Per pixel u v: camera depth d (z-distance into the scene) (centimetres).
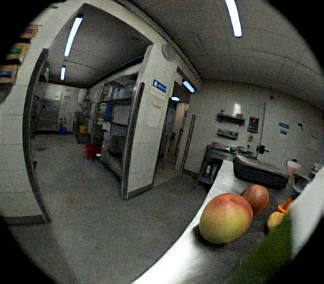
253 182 34.3
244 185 31.2
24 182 29.6
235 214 8.8
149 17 72.0
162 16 69.8
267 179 29.5
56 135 310.8
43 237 23.8
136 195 143.6
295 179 18.6
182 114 392.5
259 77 123.7
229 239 7.7
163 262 7.0
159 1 44.2
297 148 93.1
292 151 102.4
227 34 72.0
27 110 29.4
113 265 37.1
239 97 184.1
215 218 9.7
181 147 274.2
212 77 207.6
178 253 8.4
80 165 176.5
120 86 191.1
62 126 334.0
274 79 99.3
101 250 47.3
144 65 103.7
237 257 6.0
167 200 146.3
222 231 8.2
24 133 30.4
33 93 31.7
